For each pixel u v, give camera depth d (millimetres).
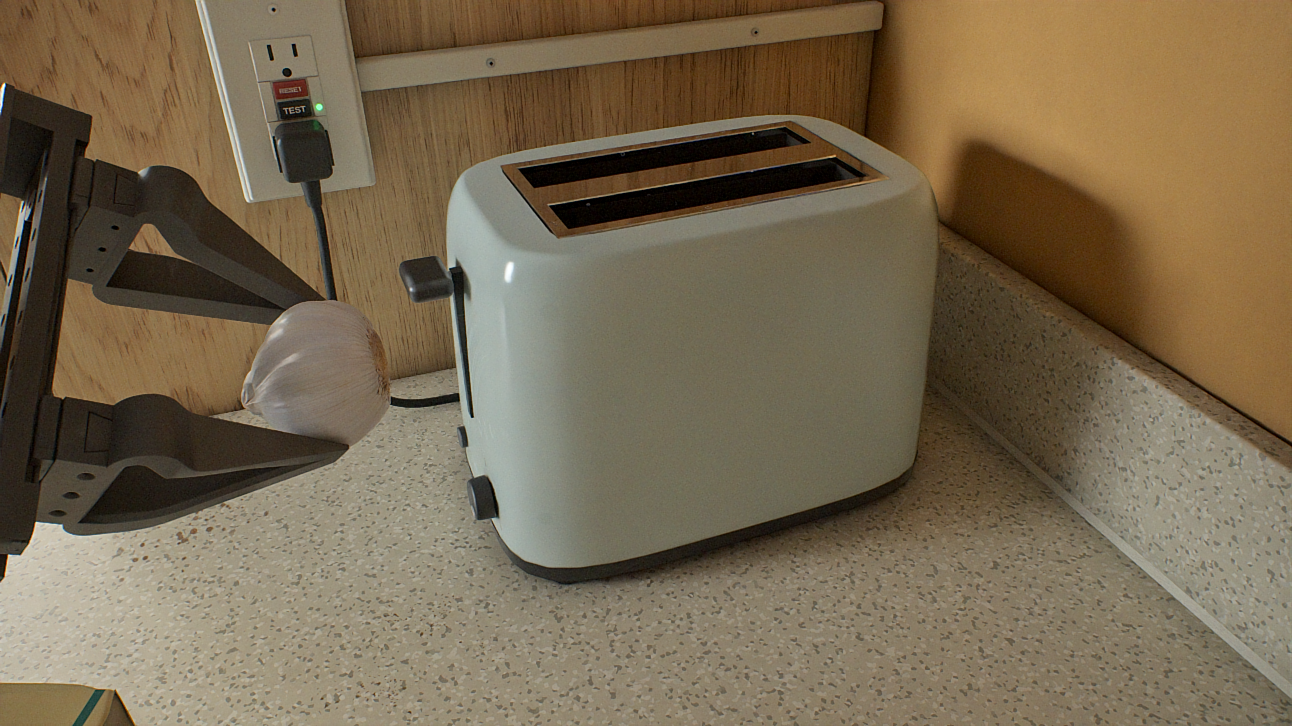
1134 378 524
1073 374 567
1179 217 504
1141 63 508
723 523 544
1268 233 459
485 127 662
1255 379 481
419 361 729
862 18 700
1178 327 518
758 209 487
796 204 491
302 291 354
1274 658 477
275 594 542
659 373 482
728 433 515
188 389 681
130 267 347
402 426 673
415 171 660
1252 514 472
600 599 532
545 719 467
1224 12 459
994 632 506
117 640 517
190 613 532
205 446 293
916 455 609
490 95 652
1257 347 476
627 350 470
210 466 291
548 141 681
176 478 312
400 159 653
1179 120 493
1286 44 434
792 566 549
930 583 536
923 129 693
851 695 475
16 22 549
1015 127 604
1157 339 533
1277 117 445
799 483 551
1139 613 515
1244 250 473
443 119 650
